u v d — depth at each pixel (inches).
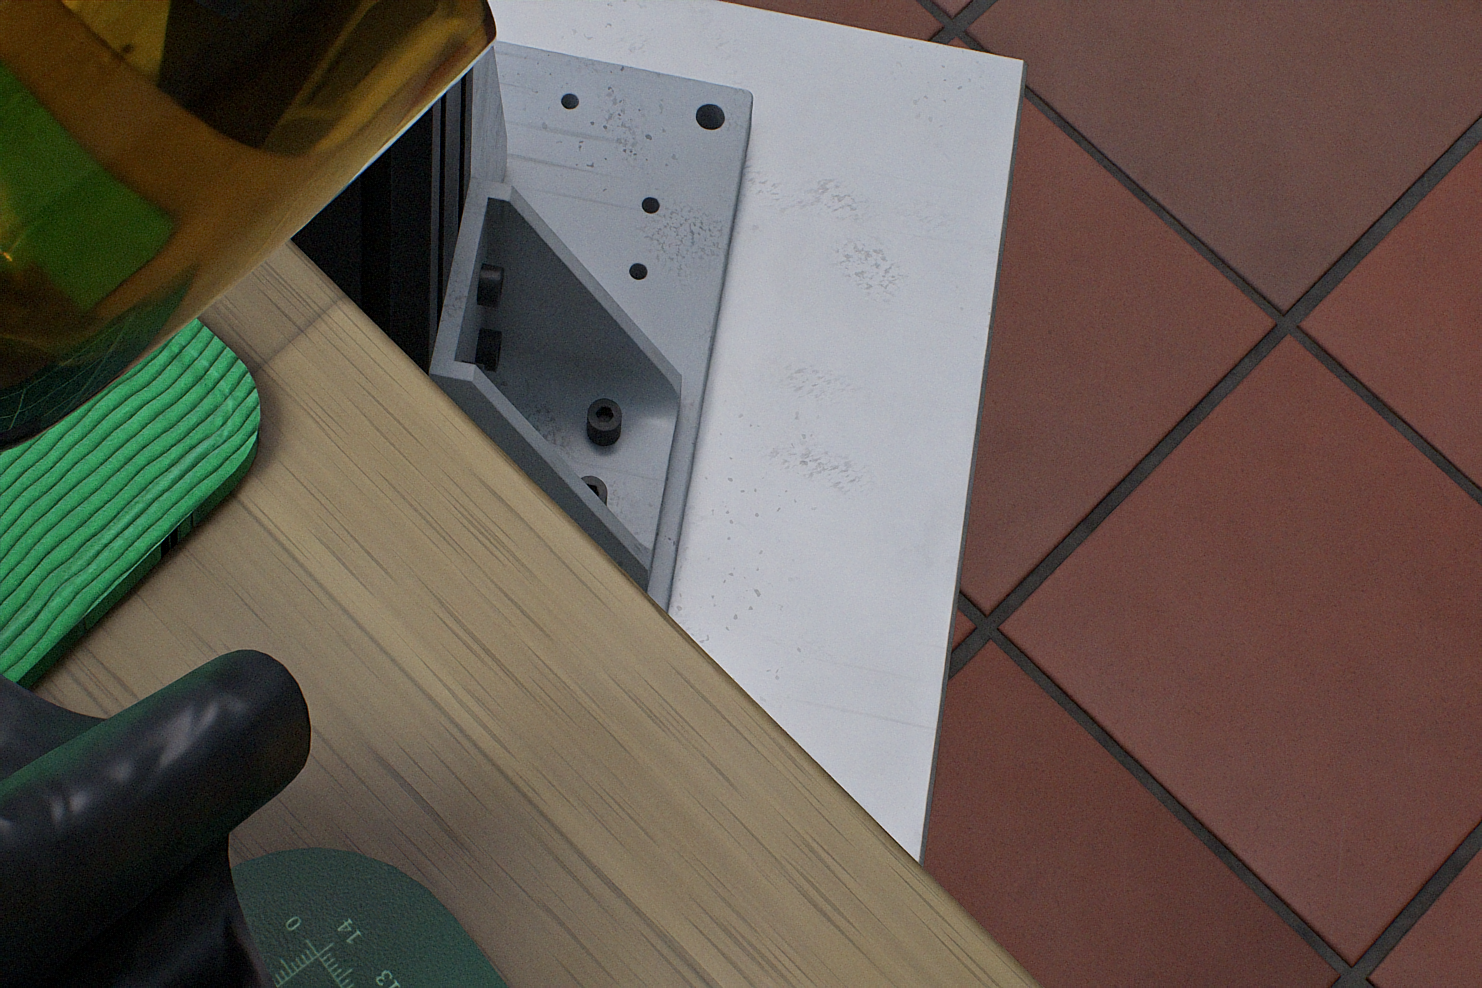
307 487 29.49
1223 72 80.03
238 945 27.46
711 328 51.66
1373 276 77.83
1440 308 77.58
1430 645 73.86
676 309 51.76
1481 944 70.92
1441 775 72.54
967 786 71.77
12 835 25.05
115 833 25.50
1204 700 72.96
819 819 28.44
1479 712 73.24
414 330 47.17
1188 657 73.38
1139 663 73.24
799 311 52.39
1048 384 76.09
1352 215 78.52
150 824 25.69
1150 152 78.93
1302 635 73.78
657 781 28.50
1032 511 74.68
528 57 53.58
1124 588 74.00
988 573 73.95
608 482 50.12
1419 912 71.25
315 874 27.85
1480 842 72.02
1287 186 78.76
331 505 29.43
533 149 52.85
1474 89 80.26
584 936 27.87
